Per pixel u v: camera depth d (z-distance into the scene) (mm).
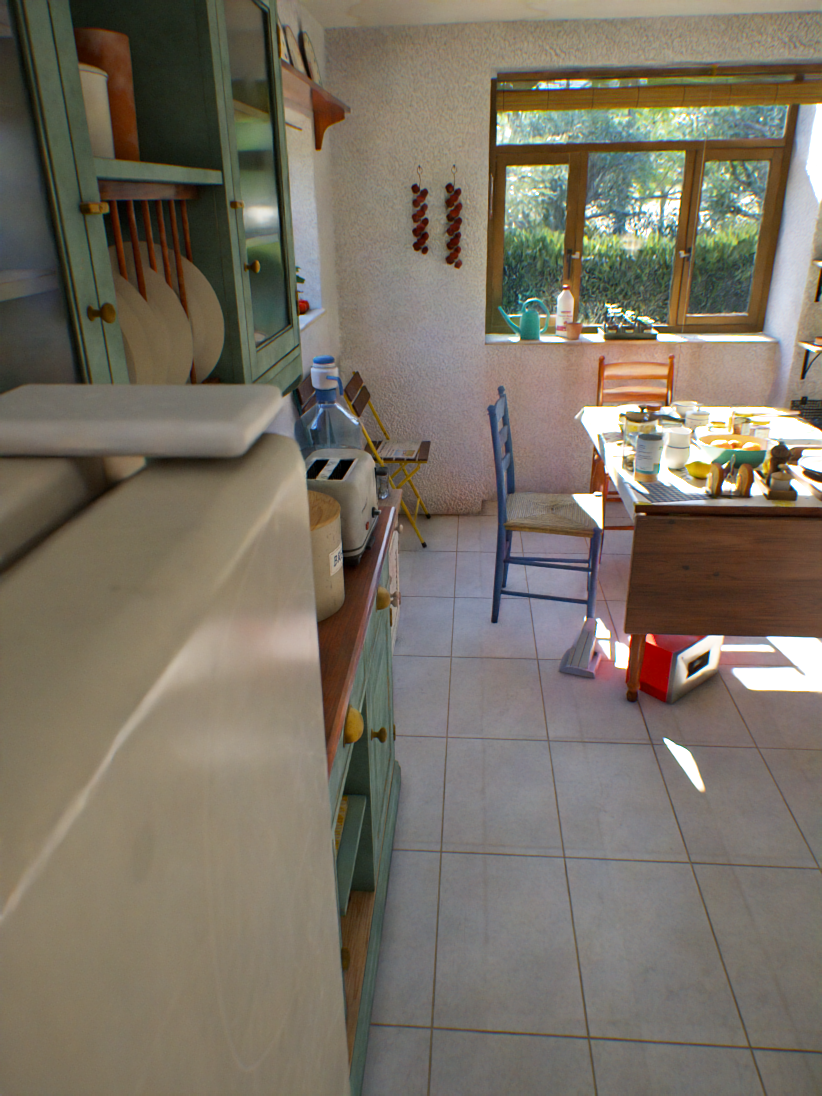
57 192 773
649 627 2532
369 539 1794
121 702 147
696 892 2010
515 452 4519
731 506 2382
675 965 1821
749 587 2450
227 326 1381
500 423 4459
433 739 2596
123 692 149
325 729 1188
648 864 2097
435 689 2861
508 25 3496
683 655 2699
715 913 1950
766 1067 1605
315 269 3563
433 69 3584
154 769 159
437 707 2759
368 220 3863
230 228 1319
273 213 1744
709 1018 1702
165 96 1243
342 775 1367
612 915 1950
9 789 119
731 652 3059
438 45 3546
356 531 1677
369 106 3663
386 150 3732
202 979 190
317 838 336
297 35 3052
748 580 2440
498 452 2999
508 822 2246
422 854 2141
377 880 1945
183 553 197
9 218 855
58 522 246
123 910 145
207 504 225
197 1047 187
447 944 1882
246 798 226
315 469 1798
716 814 2262
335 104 3083
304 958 312
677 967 1816
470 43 3533
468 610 3405
